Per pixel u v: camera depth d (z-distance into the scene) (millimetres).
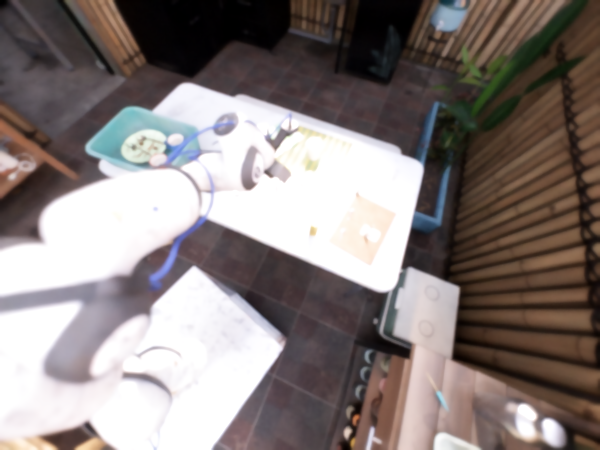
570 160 1050
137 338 265
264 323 1379
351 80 2634
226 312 842
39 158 1669
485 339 1090
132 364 470
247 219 1011
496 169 1553
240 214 1020
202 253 1689
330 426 1291
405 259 1733
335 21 2797
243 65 2672
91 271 250
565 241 912
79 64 2559
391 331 1244
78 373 221
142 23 2146
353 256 958
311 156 1133
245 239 1750
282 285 1614
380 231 1007
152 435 429
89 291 233
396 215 1050
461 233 1632
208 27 2435
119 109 2286
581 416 662
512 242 1172
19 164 1619
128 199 274
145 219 283
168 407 459
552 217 1023
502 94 1869
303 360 1424
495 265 1253
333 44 2934
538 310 903
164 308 840
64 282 240
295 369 1401
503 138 1627
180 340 798
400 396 694
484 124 1501
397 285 1419
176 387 656
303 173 1128
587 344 713
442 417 649
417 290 1282
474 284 1305
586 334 752
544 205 1088
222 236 1753
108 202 259
